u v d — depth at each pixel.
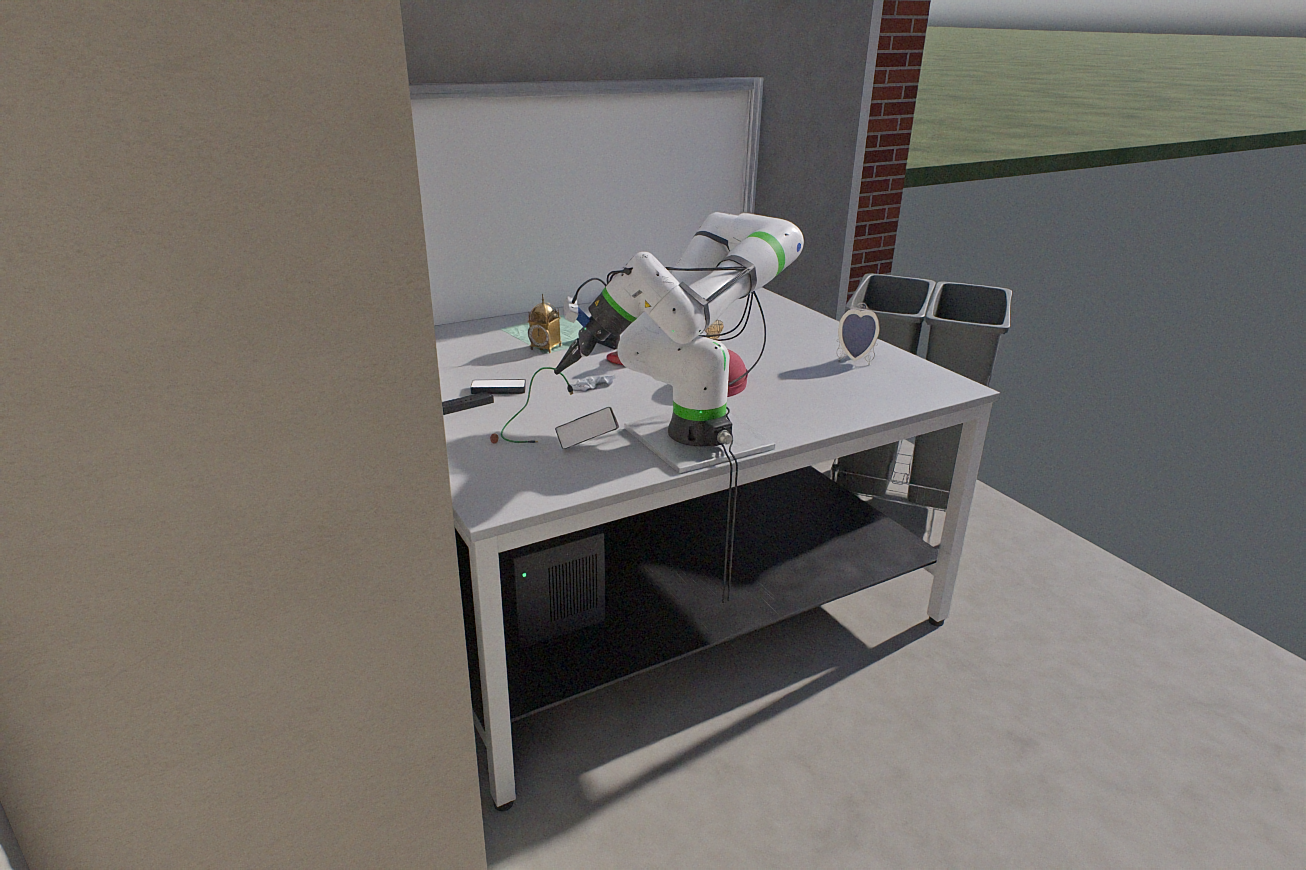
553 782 2.291
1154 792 2.313
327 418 1.282
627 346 2.189
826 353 2.800
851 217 3.769
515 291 3.060
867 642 2.822
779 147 3.442
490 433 2.231
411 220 1.228
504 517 1.869
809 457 2.257
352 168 1.164
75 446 1.133
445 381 2.529
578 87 2.854
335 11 1.084
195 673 1.339
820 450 2.268
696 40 3.091
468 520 1.855
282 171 1.124
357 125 1.146
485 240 2.932
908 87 3.643
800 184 3.564
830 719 2.514
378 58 1.128
